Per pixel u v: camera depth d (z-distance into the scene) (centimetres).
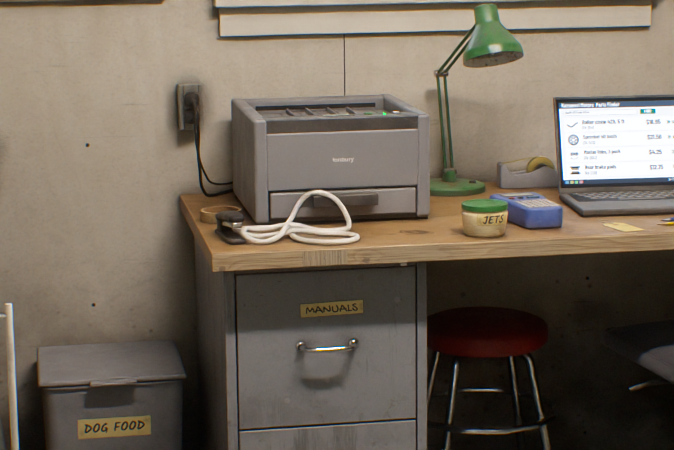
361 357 359.6
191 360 420.1
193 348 419.7
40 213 407.0
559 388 439.1
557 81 424.5
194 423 423.1
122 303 414.4
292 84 412.5
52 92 402.4
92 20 401.2
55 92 402.6
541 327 399.5
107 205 409.5
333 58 413.2
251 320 353.8
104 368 389.5
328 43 412.3
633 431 445.1
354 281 356.4
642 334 386.8
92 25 401.4
